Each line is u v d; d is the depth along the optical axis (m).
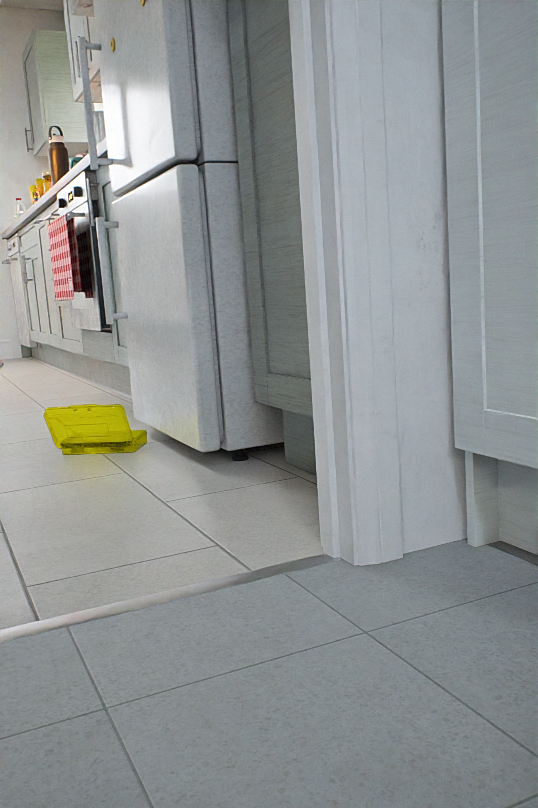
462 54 0.981
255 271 1.586
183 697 0.762
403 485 1.100
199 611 0.963
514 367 0.977
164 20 1.563
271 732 0.692
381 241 1.019
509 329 0.976
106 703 0.760
